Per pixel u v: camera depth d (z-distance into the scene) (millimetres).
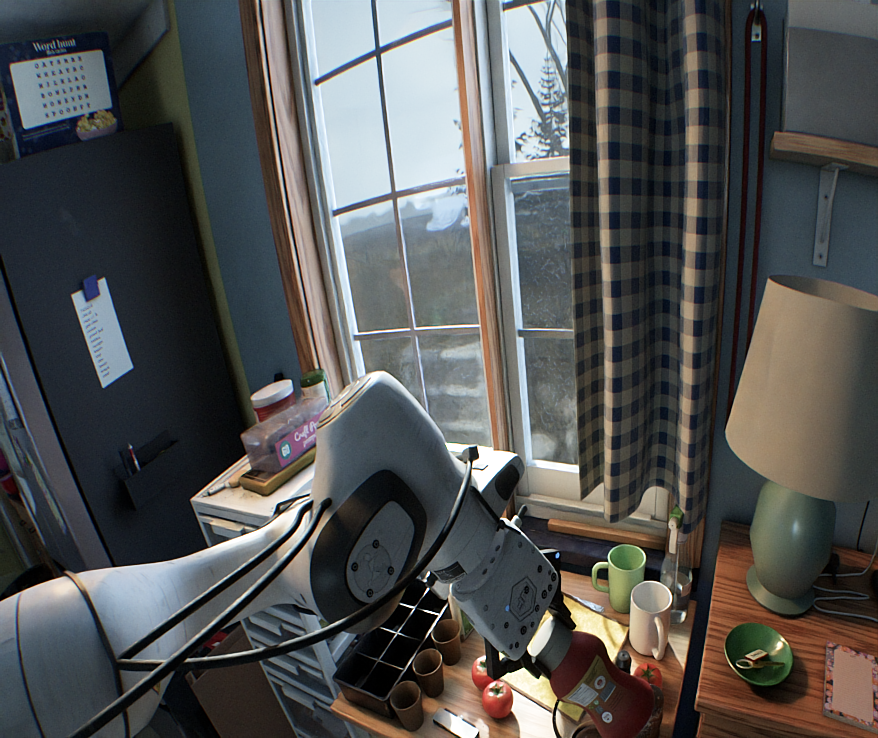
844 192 580
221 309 1185
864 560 841
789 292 508
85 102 617
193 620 337
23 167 525
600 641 608
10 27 418
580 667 592
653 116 619
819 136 456
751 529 755
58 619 196
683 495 844
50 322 704
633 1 468
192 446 1198
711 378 769
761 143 575
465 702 893
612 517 898
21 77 459
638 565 1035
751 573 809
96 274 787
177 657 212
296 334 1113
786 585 723
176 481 1166
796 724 611
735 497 939
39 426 736
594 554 1102
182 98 827
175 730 1316
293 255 994
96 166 691
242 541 382
